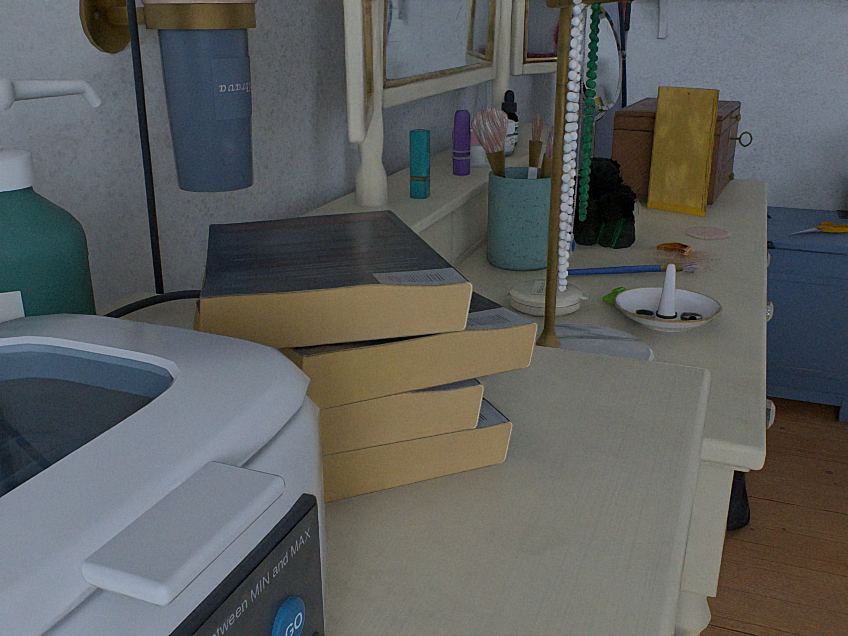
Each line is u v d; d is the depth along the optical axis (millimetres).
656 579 316
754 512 1841
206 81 564
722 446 579
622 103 1769
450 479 383
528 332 377
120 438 194
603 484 379
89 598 164
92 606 163
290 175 880
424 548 335
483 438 388
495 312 391
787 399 2367
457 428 373
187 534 169
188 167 588
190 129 576
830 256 2120
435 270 370
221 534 170
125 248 656
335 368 338
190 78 563
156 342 251
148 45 652
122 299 621
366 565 325
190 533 169
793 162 2515
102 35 596
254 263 397
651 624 293
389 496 370
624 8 1842
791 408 2315
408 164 1183
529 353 380
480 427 385
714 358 716
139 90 592
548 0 532
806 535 1760
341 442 356
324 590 267
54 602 154
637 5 2531
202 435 201
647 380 484
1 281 368
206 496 182
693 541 629
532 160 969
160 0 542
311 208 932
